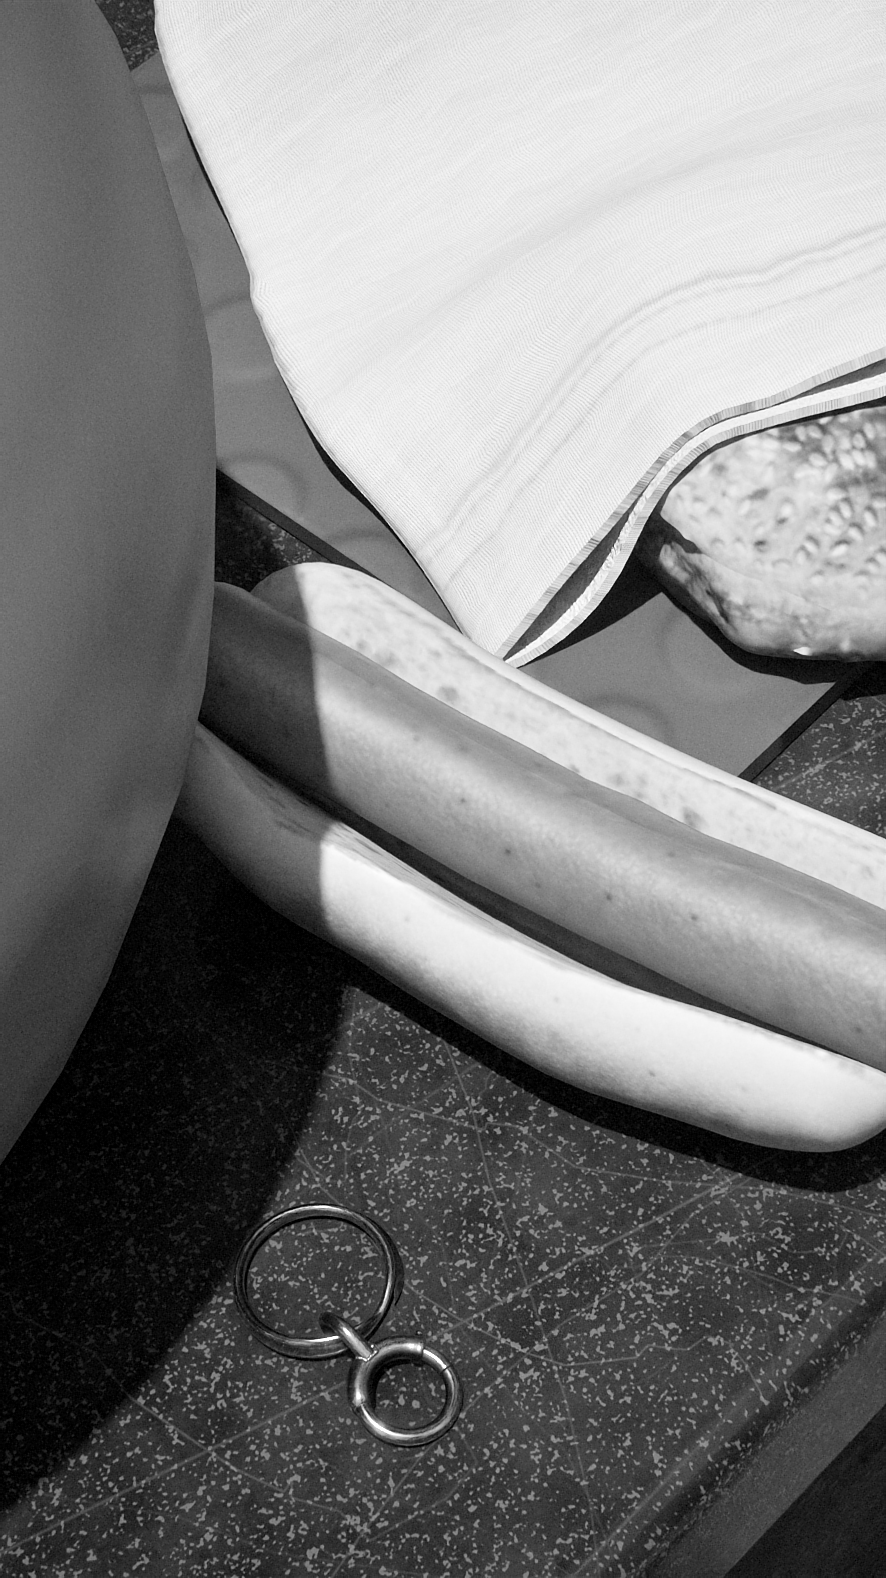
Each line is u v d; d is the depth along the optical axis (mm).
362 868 451
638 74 544
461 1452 432
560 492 493
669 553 496
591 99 545
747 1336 438
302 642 464
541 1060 446
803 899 433
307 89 555
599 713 467
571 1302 444
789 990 432
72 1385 443
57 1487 434
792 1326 439
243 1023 475
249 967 480
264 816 455
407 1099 465
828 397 479
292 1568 425
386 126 552
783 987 432
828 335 480
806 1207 449
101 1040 475
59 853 344
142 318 354
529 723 467
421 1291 447
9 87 337
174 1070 471
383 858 460
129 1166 463
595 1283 445
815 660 498
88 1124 467
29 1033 357
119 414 345
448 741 454
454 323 516
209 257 561
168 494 359
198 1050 473
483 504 505
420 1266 449
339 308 543
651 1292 444
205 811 460
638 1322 441
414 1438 431
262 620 466
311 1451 434
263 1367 442
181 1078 470
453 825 453
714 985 440
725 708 494
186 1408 440
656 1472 429
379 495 518
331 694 459
